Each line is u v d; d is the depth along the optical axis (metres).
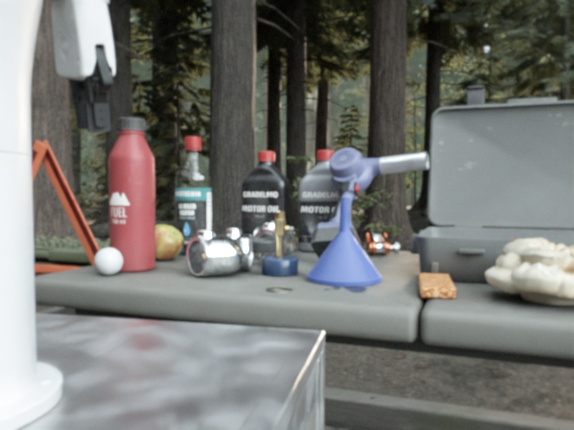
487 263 0.729
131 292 0.701
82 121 0.730
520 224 0.942
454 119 1.027
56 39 0.690
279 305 0.627
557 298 0.590
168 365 0.389
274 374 0.371
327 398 1.918
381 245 1.054
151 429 0.283
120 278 0.767
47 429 0.282
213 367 0.385
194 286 0.705
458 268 0.743
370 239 1.088
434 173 1.015
